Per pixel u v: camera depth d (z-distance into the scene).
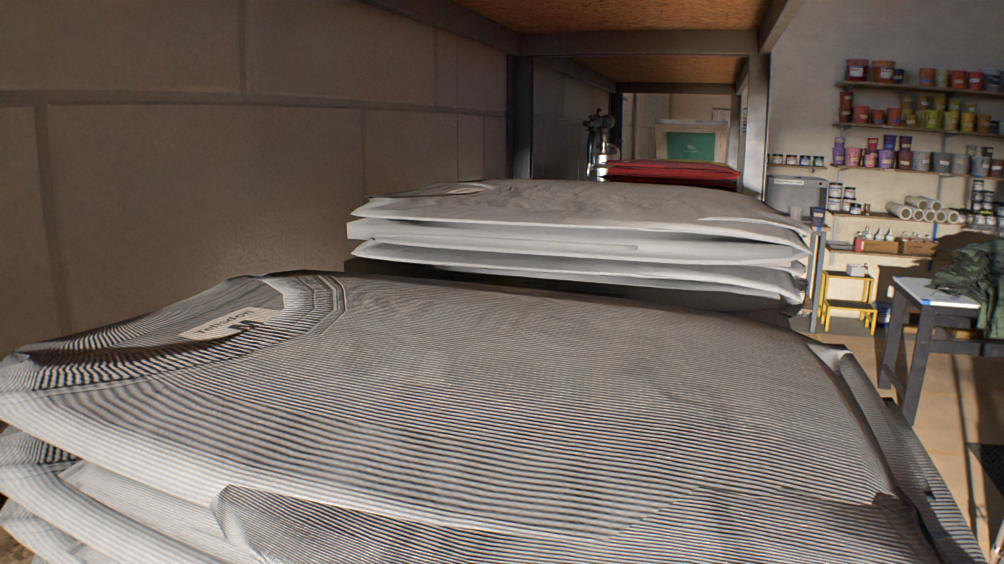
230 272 0.524
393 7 0.709
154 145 0.430
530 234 0.344
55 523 0.137
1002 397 3.412
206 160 0.485
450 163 0.965
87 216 0.379
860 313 5.137
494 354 0.195
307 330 0.216
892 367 3.632
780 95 5.040
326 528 0.109
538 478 0.126
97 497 0.138
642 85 2.271
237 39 0.502
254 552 0.102
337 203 0.678
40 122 0.337
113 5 0.375
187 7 0.442
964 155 4.314
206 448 0.135
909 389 3.118
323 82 0.631
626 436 0.142
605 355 0.194
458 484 0.124
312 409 0.156
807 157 4.934
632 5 0.880
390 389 0.169
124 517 0.142
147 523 0.132
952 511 0.120
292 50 0.576
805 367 0.196
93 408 0.150
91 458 0.128
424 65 0.850
